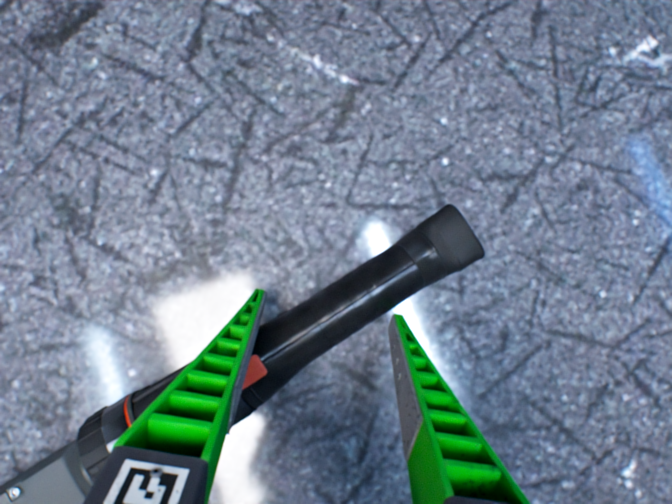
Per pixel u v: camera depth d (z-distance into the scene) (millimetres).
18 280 218
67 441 212
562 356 229
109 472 101
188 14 238
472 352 226
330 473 217
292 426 218
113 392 215
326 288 206
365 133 236
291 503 214
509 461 222
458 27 245
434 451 128
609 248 236
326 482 216
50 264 220
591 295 233
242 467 215
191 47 236
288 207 229
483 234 233
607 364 229
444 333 227
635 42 250
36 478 185
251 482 214
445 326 227
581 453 224
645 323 233
